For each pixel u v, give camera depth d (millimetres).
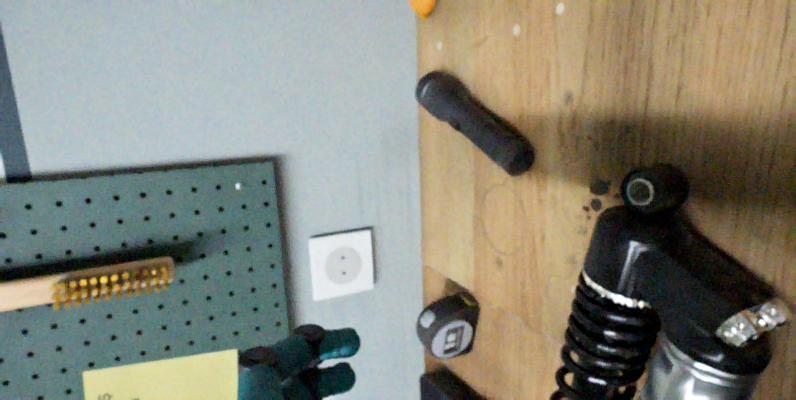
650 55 294
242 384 144
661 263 255
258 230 520
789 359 243
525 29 396
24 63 427
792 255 237
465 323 508
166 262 454
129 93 466
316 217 570
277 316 548
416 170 614
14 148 435
